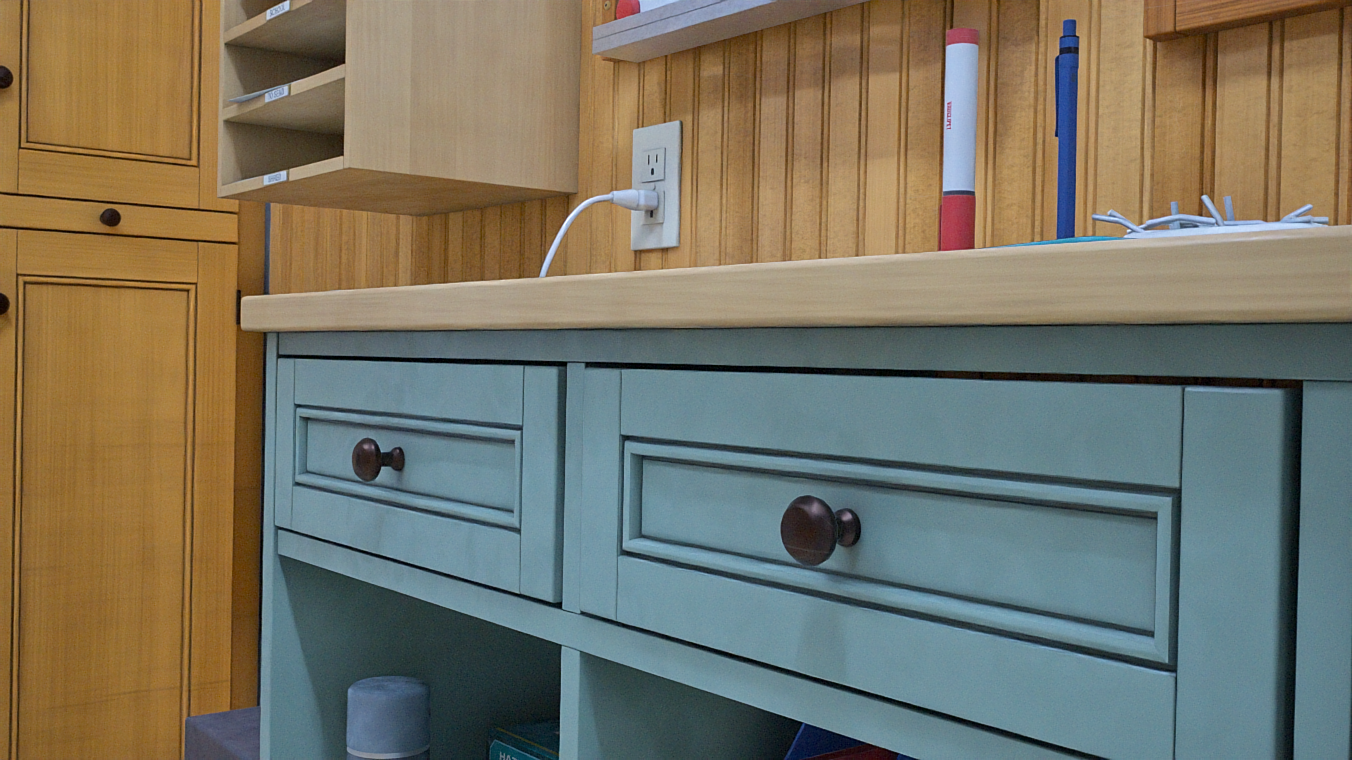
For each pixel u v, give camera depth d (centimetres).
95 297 182.4
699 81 119.6
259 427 198.4
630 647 70.2
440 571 85.5
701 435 65.2
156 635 188.5
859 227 103.9
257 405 198.2
